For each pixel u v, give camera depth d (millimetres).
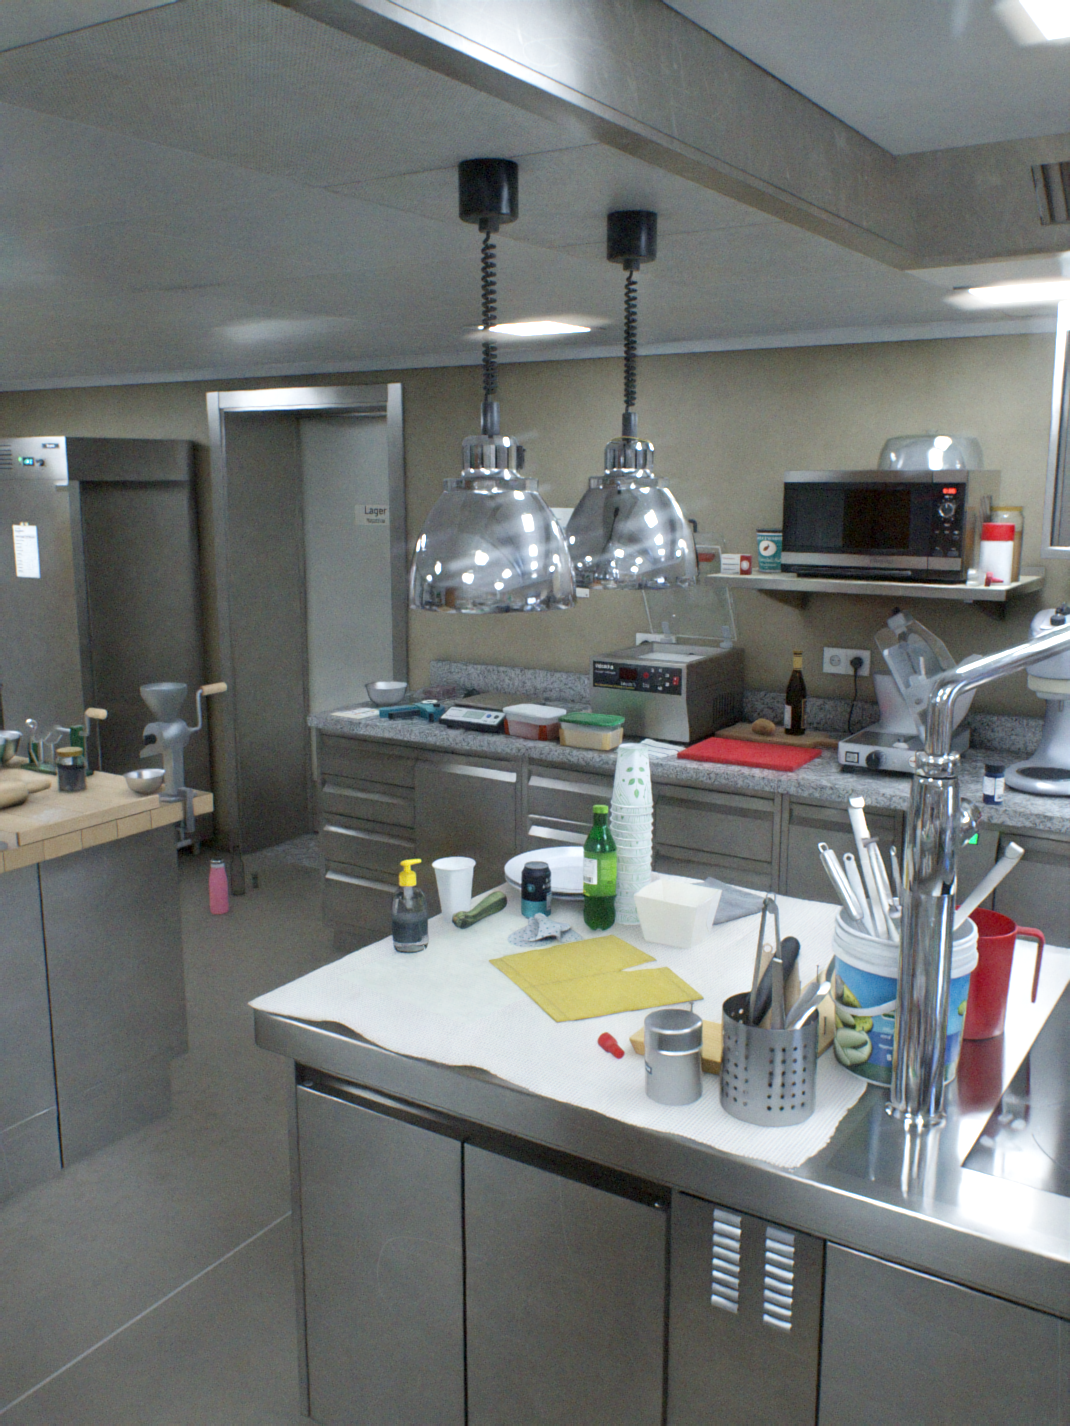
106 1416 2385
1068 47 1860
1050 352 3681
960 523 3444
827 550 3657
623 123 1629
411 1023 1970
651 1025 1710
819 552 3671
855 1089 1757
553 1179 1801
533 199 2085
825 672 4210
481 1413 1955
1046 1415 1462
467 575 1844
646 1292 1745
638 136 1678
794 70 1965
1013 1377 1476
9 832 3028
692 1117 1682
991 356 3770
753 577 3764
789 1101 1649
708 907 2274
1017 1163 1572
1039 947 1906
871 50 1872
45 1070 3153
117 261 2691
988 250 2645
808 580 3672
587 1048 1883
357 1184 2021
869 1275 1555
